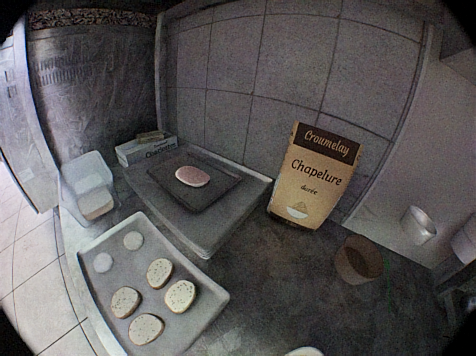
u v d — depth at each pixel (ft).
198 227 0.962
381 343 0.345
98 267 0.607
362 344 0.387
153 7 0.963
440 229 0.630
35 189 0.879
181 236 0.892
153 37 1.463
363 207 1.138
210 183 1.354
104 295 0.516
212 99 1.619
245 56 1.174
